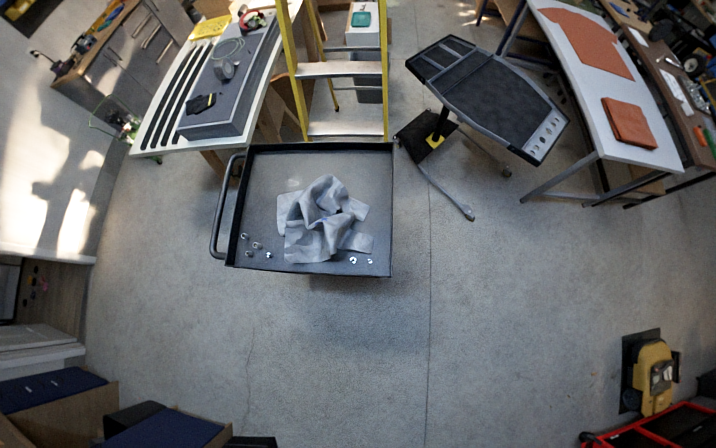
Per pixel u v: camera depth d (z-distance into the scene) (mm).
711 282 1339
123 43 1209
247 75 827
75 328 1310
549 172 1644
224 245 1519
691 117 771
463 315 1389
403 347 1346
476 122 911
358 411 1241
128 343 1309
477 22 2084
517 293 1415
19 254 834
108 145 1561
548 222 1538
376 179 746
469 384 1273
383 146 749
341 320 1393
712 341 1182
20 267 1443
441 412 1230
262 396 1257
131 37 1273
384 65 775
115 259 1487
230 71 808
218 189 1632
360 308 1411
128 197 1638
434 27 2104
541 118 924
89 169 1398
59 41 886
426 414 1231
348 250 688
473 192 1600
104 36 1023
